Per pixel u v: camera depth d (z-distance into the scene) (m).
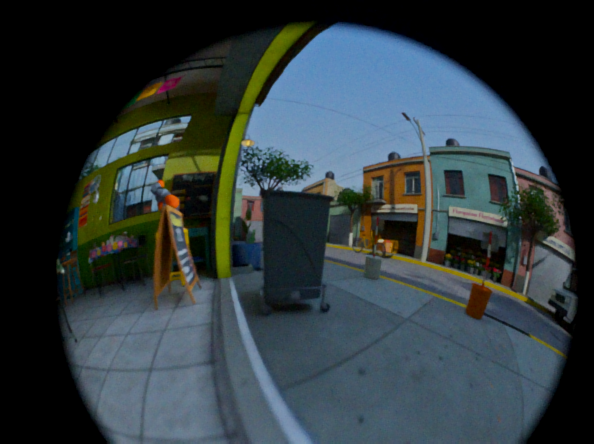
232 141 1.284
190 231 1.789
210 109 1.082
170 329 0.696
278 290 1.051
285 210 0.883
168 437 0.141
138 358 0.361
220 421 0.312
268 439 0.300
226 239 1.785
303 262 1.037
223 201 1.590
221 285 1.625
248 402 0.428
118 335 0.376
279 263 0.992
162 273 0.967
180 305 1.022
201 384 0.434
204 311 1.013
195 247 2.174
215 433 0.259
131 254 1.302
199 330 0.780
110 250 0.627
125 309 0.659
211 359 0.589
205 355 0.602
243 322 0.958
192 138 1.271
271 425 0.355
